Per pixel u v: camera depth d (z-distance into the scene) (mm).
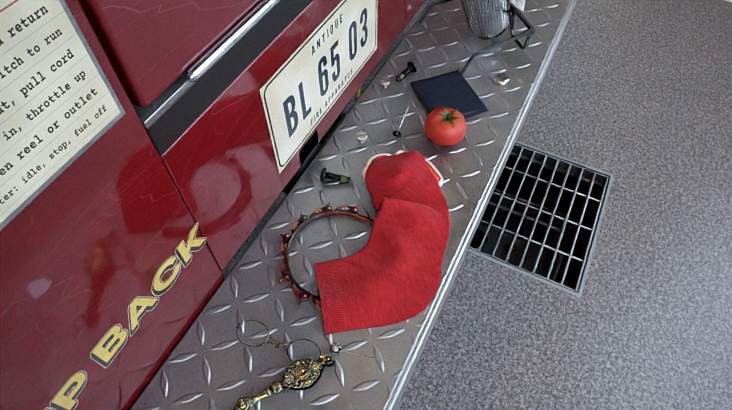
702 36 1697
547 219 1548
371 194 654
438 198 651
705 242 1220
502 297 1137
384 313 562
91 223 368
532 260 1628
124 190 387
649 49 1654
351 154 702
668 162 1369
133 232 415
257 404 508
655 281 1159
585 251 1216
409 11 841
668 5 1803
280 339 548
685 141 1414
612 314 1112
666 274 1169
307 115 634
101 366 441
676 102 1507
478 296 1139
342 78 690
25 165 298
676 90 1538
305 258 606
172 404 507
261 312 566
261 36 477
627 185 1322
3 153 282
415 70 793
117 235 398
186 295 530
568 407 997
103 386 455
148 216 425
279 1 467
